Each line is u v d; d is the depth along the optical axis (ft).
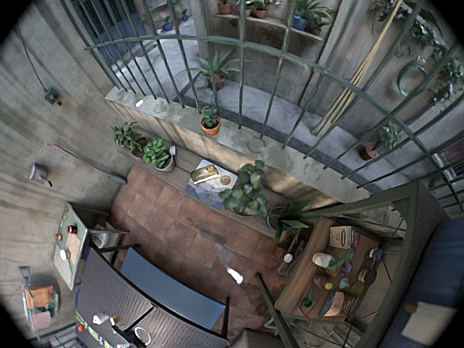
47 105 1.712
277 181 3.042
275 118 6.950
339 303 2.019
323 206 2.985
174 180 3.736
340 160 6.278
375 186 5.823
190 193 3.629
